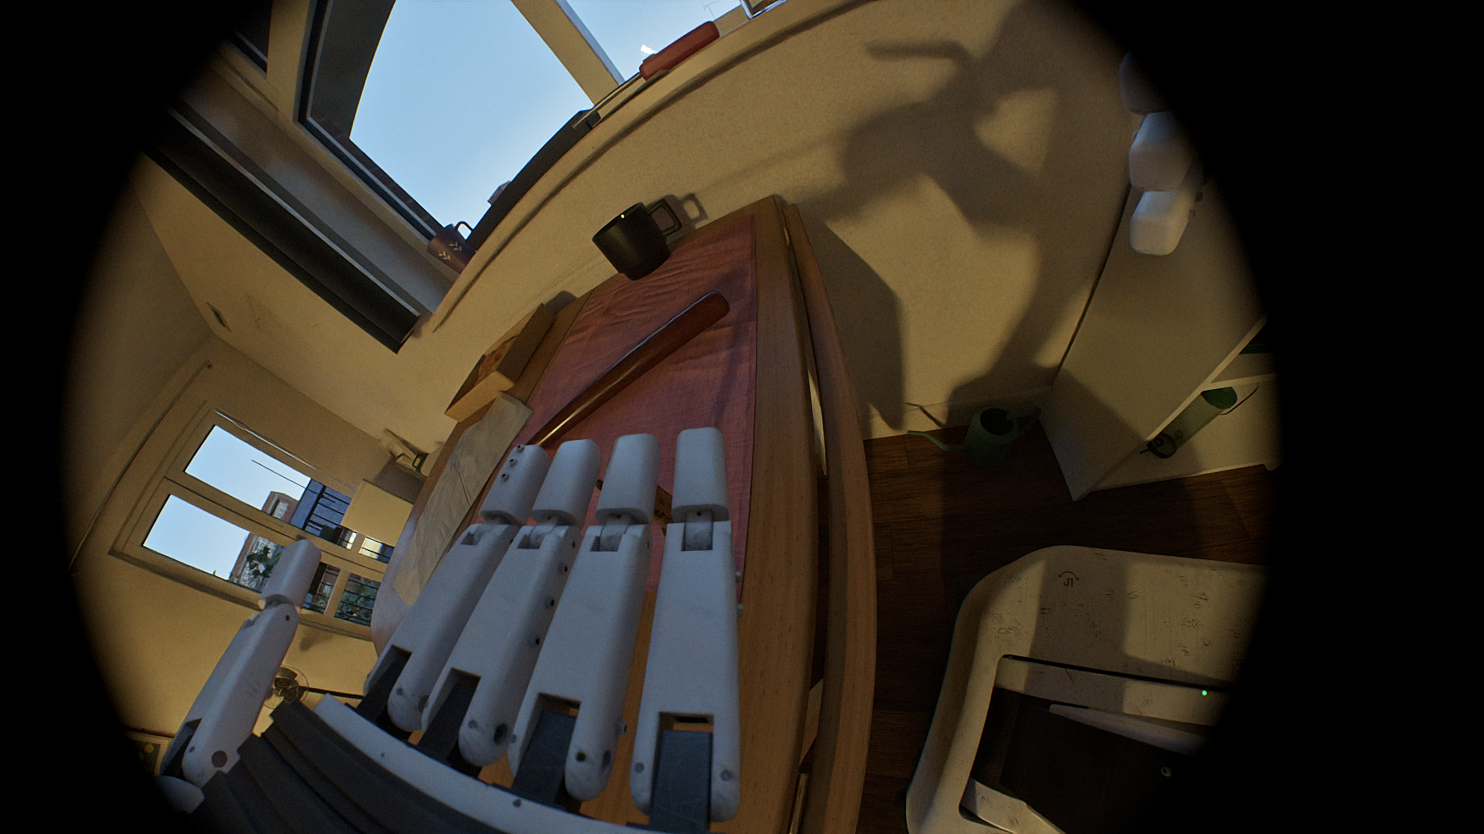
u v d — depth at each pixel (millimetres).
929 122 222
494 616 52
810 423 154
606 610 51
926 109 210
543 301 640
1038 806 98
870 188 326
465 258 566
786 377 170
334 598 1455
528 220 467
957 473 632
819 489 845
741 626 115
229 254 460
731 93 263
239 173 246
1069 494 431
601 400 255
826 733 92
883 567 643
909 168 282
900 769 388
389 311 607
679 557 59
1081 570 202
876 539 686
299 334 842
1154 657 108
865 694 92
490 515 82
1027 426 508
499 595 56
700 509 71
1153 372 193
